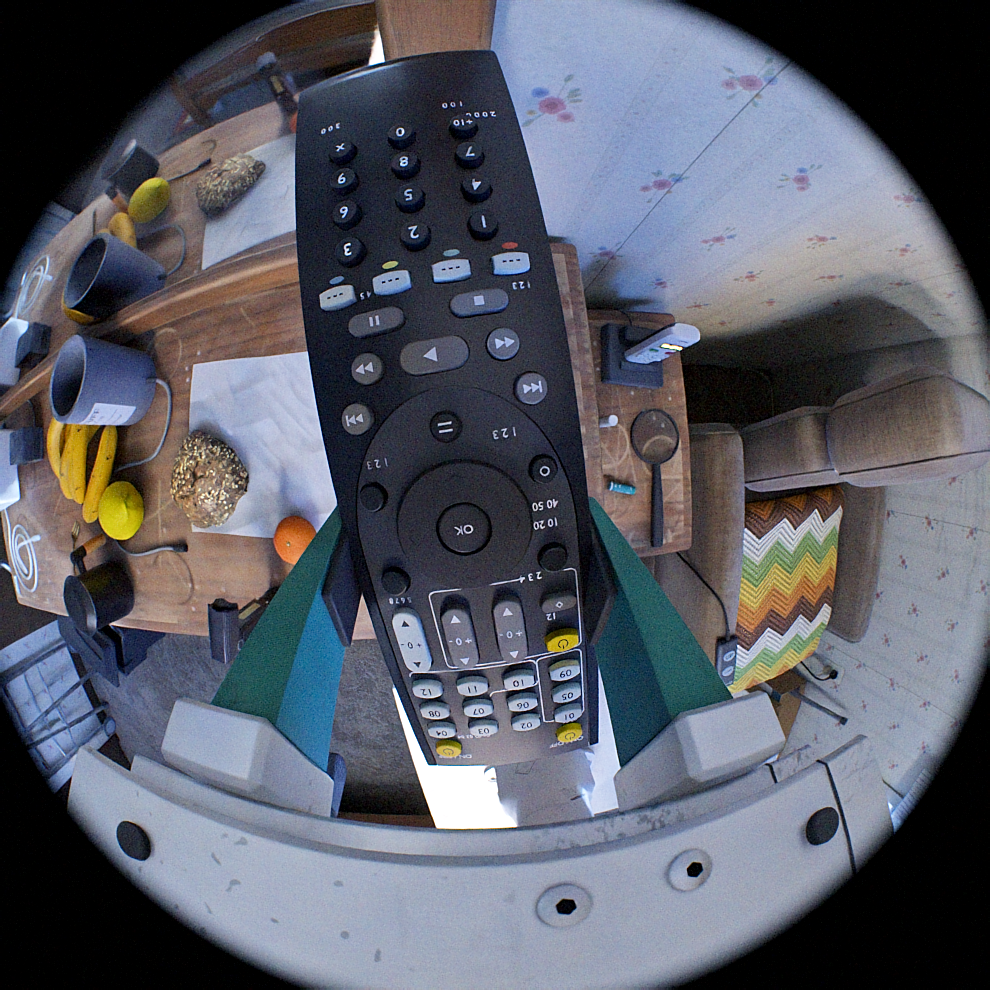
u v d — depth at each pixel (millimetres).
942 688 403
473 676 94
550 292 74
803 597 806
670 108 168
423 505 80
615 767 563
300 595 68
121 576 381
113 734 1208
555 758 496
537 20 96
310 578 72
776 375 1240
